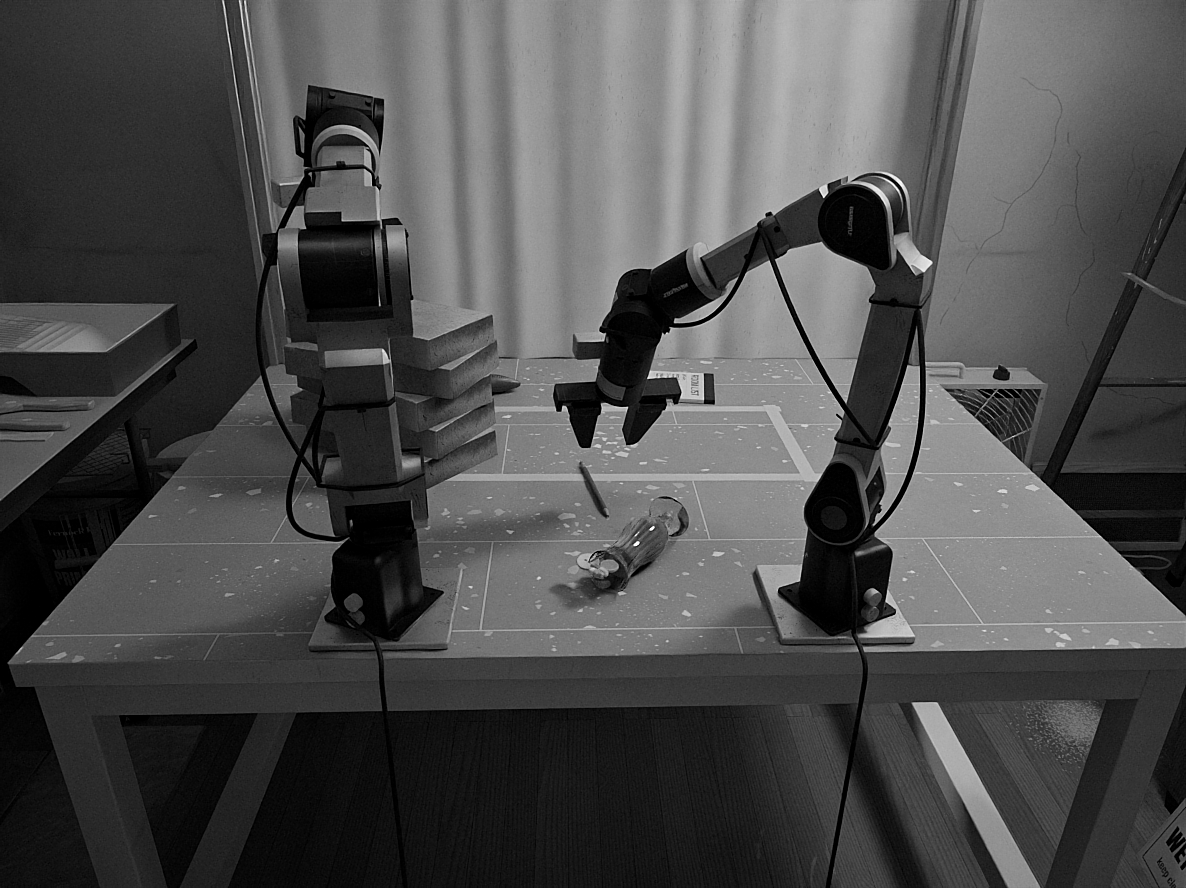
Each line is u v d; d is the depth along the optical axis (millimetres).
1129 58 1980
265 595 960
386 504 857
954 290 2194
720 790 1664
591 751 1750
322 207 663
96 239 2059
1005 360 2279
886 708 1875
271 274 1542
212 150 1986
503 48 1443
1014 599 976
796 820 1604
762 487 1209
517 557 1038
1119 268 2186
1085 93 2008
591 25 1434
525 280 1607
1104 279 2197
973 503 1176
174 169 2000
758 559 1042
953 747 1467
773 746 1770
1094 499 2439
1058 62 1978
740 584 994
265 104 1465
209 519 1106
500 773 1694
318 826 1575
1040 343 2263
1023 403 2236
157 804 1607
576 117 1494
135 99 1935
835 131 1521
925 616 945
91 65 1903
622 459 1281
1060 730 1824
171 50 1897
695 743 1774
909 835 1577
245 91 1416
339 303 662
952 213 2112
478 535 1082
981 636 915
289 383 1533
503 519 1118
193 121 1958
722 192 1562
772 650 888
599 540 1076
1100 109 2024
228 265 2096
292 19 1415
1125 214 2130
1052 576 1019
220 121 1961
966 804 1358
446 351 1150
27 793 1624
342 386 681
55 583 2080
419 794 1644
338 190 688
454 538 1074
